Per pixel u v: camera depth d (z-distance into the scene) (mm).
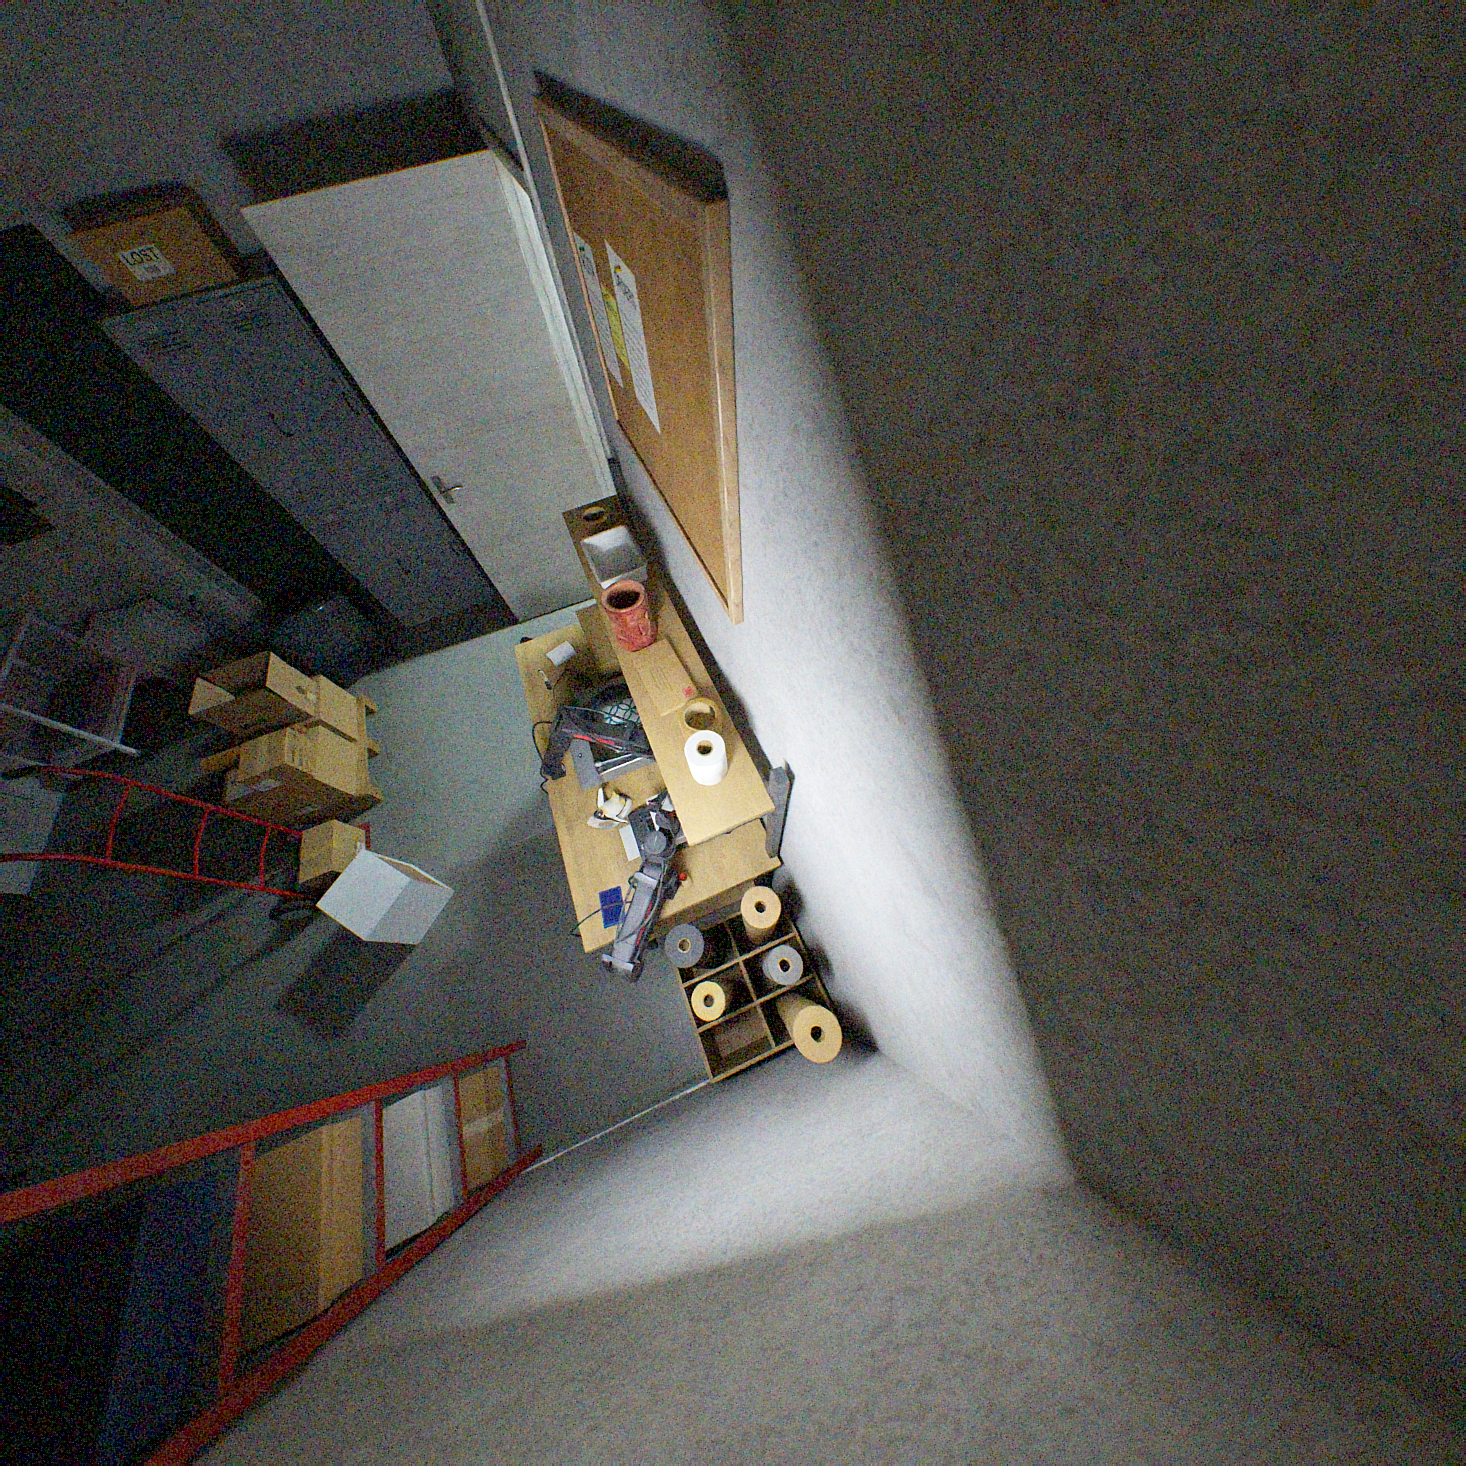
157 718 3160
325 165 1924
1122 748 227
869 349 284
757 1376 388
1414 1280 194
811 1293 452
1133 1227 362
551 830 2477
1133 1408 256
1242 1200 263
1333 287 121
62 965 2376
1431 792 138
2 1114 2067
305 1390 764
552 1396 479
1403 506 124
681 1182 893
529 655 1935
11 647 2540
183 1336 773
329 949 2283
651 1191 921
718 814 969
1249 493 151
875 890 682
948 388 242
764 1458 321
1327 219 118
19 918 2466
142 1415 703
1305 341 129
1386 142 107
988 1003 472
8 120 1612
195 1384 762
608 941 1354
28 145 1660
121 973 2326
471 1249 1094
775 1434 334
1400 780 143
